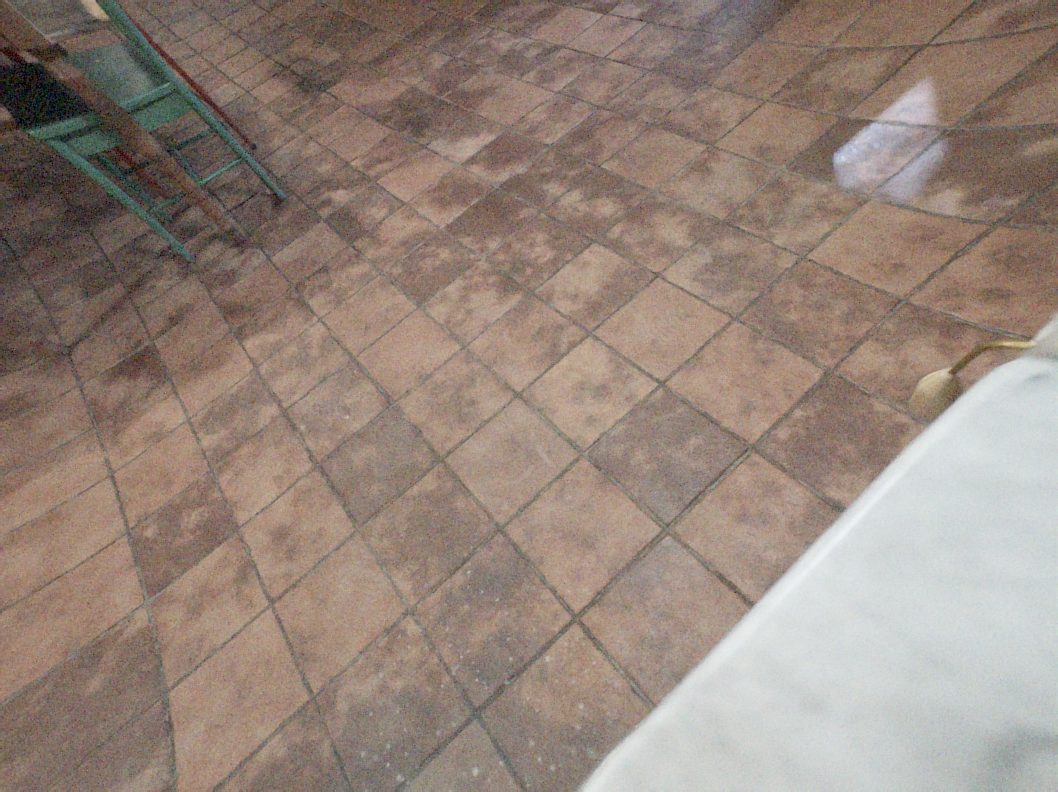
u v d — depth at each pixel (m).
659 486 1.118
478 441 1.304
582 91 2.032
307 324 1.733
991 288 1.155
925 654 0.146
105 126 1.840
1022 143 1.331
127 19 1.760
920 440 0.176
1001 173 1.303
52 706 1.244
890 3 1.739
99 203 2.614
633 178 1.674
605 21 2.271
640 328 1.353
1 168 2.921
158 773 1.099
